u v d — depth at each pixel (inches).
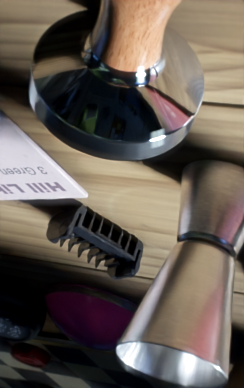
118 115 12.45
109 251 20.12
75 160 18.21
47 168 17.98
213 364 15.14
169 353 16.73
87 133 12.42
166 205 18.71
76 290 23.74
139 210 19.25
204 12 13.28
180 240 16.61
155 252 20.79
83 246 20.46
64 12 14.25
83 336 24.15
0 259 23.95
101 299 23.55
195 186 16.65
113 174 18.25
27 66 15.85
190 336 15.15
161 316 15.38
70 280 23.77
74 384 31.48
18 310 25.22
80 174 18.65
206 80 14.68
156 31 11.96
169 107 12.68
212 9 13.17
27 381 32.97
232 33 13.50
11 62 15.88
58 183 18.39
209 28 13.56
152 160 17.34
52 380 31.86
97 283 23.40
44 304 25.91
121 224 20.07
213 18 13.34
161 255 20.83
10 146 17.65
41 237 21.95
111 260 20.75
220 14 13.22
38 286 24.83
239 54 13.87
